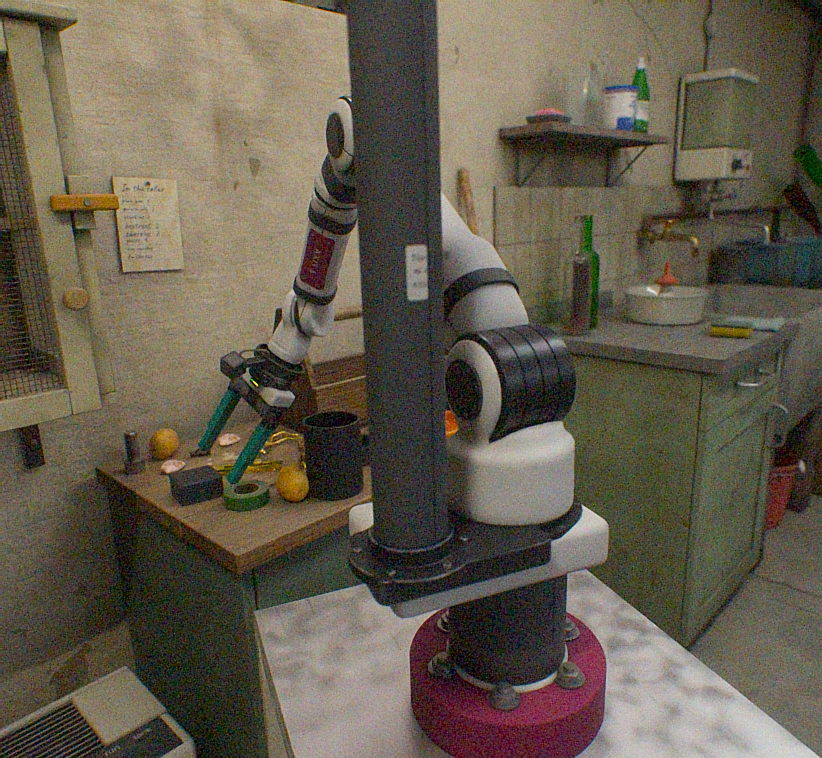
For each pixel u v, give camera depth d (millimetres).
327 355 1404
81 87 978
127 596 1121
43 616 1064
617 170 2167
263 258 1251
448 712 510
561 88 1865
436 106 377
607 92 1892
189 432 1198
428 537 435
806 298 2512
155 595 1025
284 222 1272
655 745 525
